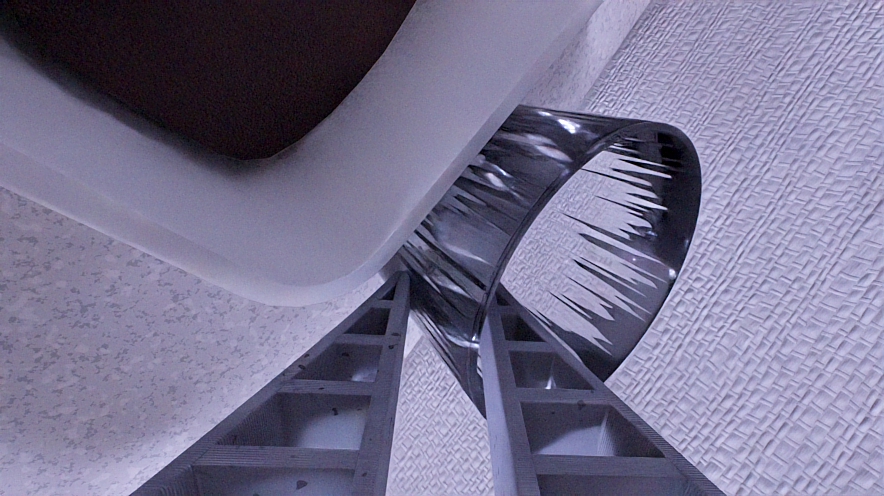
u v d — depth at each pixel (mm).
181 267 73
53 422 148
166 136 103
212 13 91
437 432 224
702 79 215
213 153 120
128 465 170
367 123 116
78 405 150
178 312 158
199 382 174
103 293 141
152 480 56
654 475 62
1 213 118
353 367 89
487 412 90
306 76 113
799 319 158
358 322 95
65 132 67
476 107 101
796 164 177
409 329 235
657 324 184
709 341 171
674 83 223
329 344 86
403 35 126
